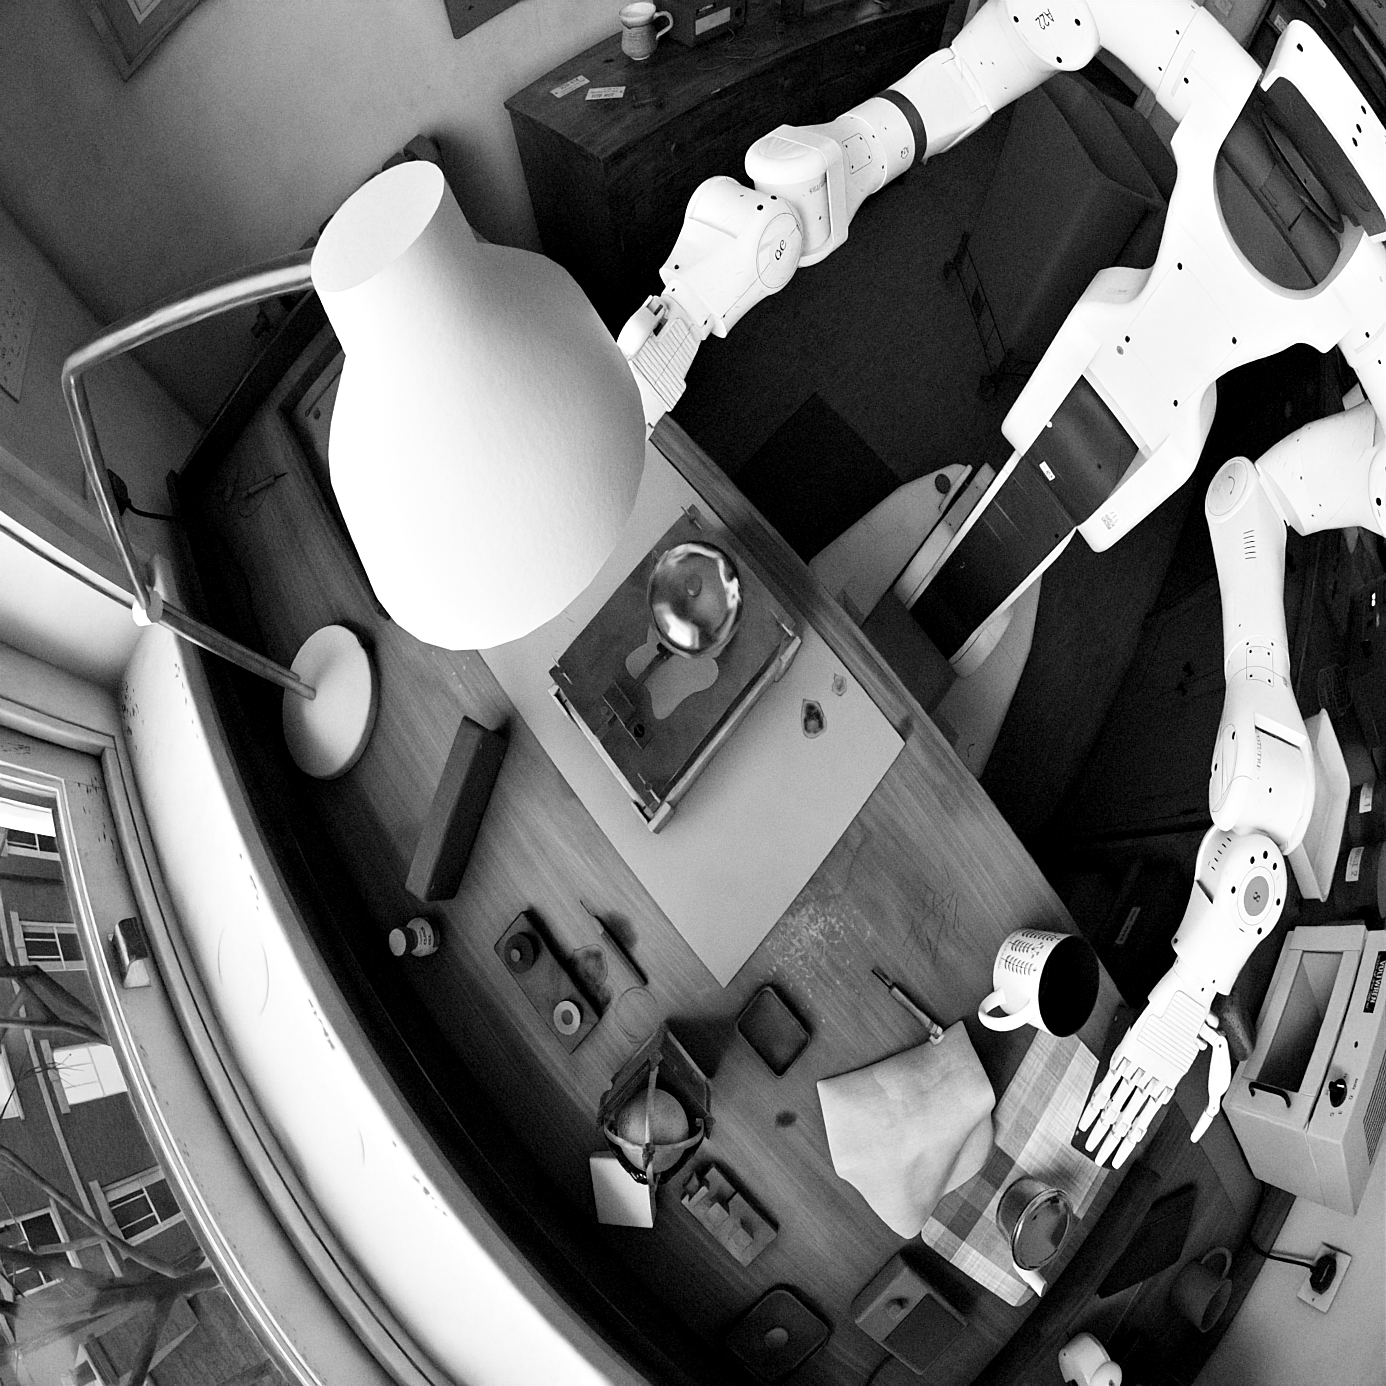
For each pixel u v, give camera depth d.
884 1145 0.473
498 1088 0.527
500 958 0.535
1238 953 0.311
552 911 0.557
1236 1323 0.387
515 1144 0.506
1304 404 0.946
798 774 0.575
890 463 1.680
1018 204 1.240
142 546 0.444
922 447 1.691
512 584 0.205
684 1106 0.438
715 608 0.432
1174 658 1.268
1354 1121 0.272
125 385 0.552
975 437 1.702
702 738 0.471
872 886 0.560
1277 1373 0.232
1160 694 1.242
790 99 1.156
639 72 0.982
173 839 0.404
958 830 0.568
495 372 0.163
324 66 0.601
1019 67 0.339
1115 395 0.474
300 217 0.799
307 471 0.610
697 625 0.431
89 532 0.345
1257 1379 0.263
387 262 0.118
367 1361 0.290
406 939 0.481
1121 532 0.564
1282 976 0.529
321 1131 0.366
